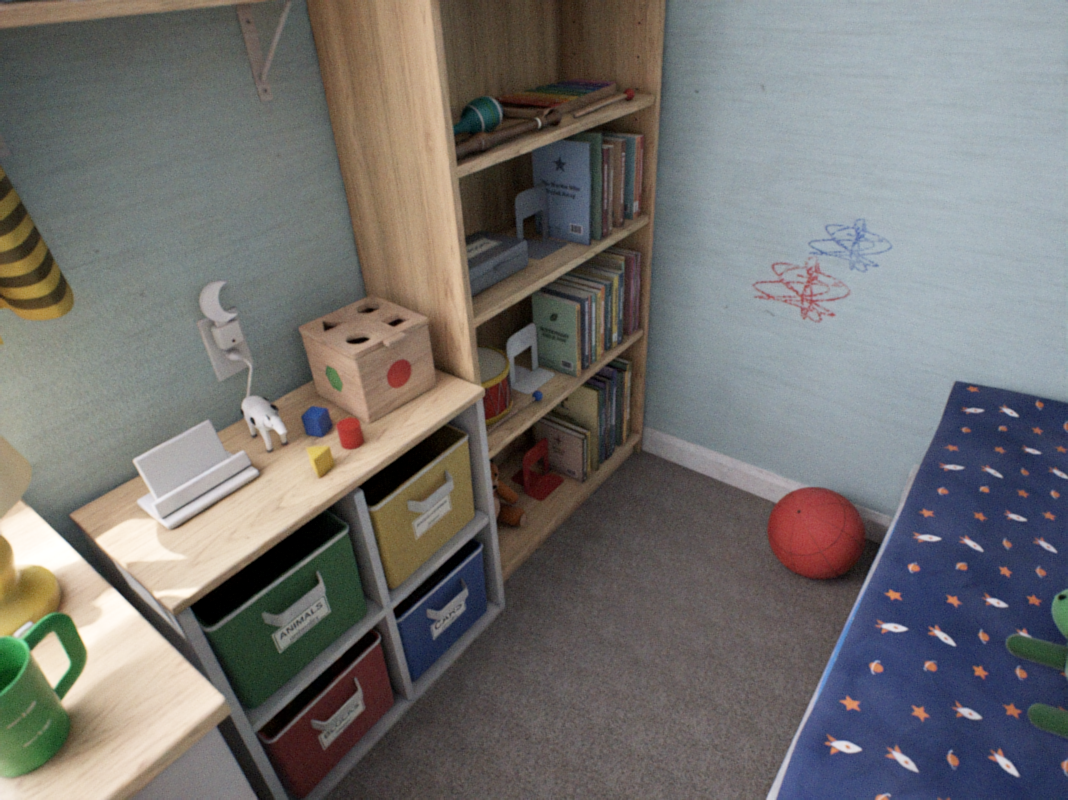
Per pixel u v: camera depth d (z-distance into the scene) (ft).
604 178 4.742
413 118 3.428
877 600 3.048
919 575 3.137
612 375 5.841
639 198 5.245
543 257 4.716
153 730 2.081
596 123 4.375
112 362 3.309
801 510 5.034
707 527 5.832
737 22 4.405
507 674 4.747
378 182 3.829
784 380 5.448
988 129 3.867
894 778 2.391
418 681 4.669
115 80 2.950
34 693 1.923
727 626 4.989
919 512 3.486
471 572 4.746
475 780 4.153
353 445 3.620
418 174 3.599
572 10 4.925
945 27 3.768
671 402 6.286
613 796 4.037
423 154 3.506
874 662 2.781
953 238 4.236
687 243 5.396
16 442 3.082
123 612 2.468
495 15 4.499
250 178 3.578
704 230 5.251
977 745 2.506
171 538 3.137
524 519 5.541
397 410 3.925
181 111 3.203
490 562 4.918
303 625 3.562
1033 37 3.565
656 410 6.447
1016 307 4.205
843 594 5.179
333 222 4.081
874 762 2.441
